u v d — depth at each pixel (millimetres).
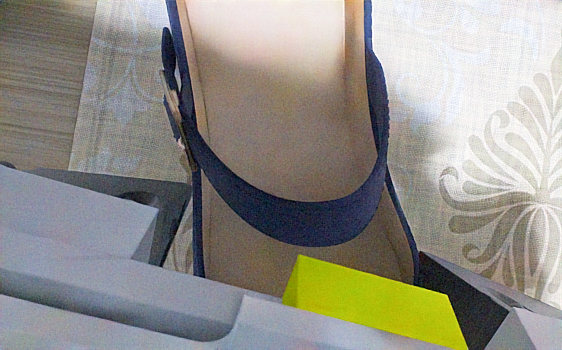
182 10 144
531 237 198
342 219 93
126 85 193
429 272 170
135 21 194
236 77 157
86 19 195
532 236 198
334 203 90
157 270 87
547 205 199
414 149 197
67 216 93
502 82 200
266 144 170
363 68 137
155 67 194
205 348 76
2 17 193
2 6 194
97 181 123
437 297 88
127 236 94
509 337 115
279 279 188
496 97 200
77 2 195
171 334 83
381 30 199
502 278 197
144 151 193
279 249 188
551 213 199
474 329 132
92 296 79
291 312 72
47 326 71
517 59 201
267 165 175
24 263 78
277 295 187
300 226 94
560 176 200
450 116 199
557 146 200
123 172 192
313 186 182
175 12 114
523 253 198
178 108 115
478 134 199
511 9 201
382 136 100
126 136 193
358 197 91
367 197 94
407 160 197
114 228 95
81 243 88
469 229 197
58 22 194
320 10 151
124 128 193
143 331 76
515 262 198
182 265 192
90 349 70
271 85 160
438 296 89
